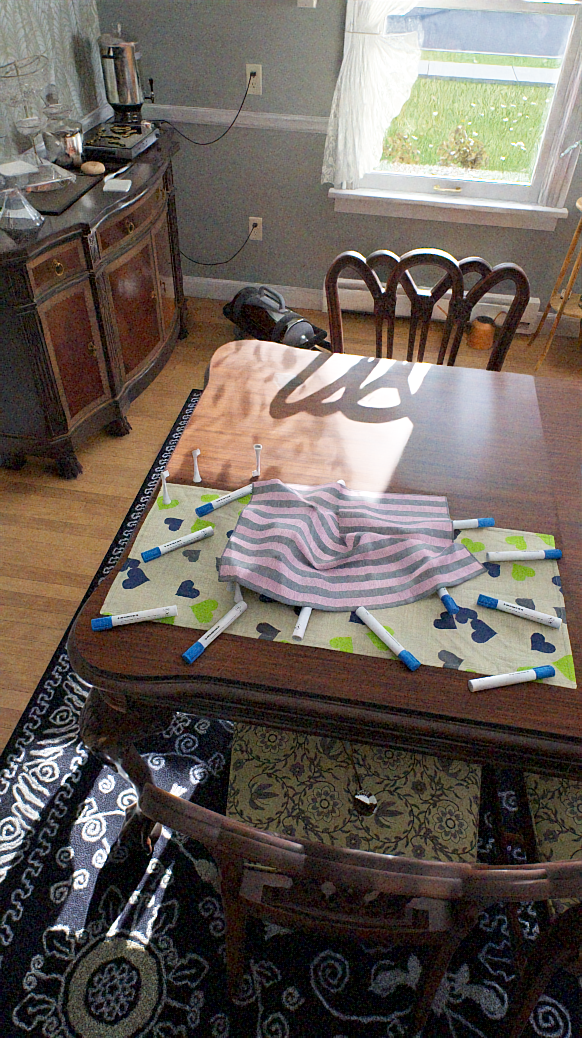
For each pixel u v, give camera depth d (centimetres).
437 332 349.2
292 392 162.0
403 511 131.7
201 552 122.0
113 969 139.9
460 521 127.6
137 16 286.3
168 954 142.1
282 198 327.9
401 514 131.0
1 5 223.4
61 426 240.5
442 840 116.5
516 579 119.5
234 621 110.8
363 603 114.2
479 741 99.9
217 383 164.0
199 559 120.6
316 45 282.5
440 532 125.9
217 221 341.2
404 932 108.7
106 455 266.0
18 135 243.2
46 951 141.9
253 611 112.4
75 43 273.4
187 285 367.0
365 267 170.7
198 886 152.0
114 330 251.1
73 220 212.1
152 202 257.9
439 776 124.7
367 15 261.3
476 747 107.3
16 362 220.3
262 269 354.7
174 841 159.0
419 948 144.3
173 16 284.1
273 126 306.0
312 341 295.1
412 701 100.9
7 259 193.9
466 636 110.0
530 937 146.5
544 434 152.4
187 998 136.6
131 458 265.1
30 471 257.4
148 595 114.3
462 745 107.5
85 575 219.7
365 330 348.4
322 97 295.3
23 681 190.0
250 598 114.5
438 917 110.3
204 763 173.3
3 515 239.2
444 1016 135.7
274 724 112.0
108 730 116.3
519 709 100.5
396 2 258.6
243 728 131.9
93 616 110.8
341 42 280.3
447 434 151.3
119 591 114.7
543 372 322.8
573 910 102.5
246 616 111.6
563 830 118.6
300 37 281.6
